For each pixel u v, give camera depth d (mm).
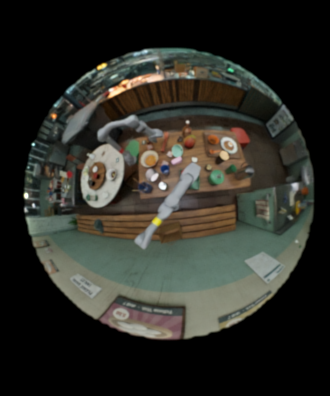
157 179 727
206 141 792
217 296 224
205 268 476
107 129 385
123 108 1339
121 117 1584
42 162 906
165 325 94
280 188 518
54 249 366
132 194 1640
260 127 1377
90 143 1143
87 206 1785
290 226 376
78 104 847
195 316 137
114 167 895
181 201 1528
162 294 302
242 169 620
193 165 474
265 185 1326
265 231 635
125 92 947
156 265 580
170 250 808
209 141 746
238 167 741
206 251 690
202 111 1598
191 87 995
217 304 174
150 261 636
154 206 1576
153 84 905
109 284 318
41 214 968
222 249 653
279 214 503
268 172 1323
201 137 804
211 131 795
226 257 527
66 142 768
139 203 1612
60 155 1704
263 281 152
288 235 310
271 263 226
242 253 496
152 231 423
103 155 935
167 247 877
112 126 390
